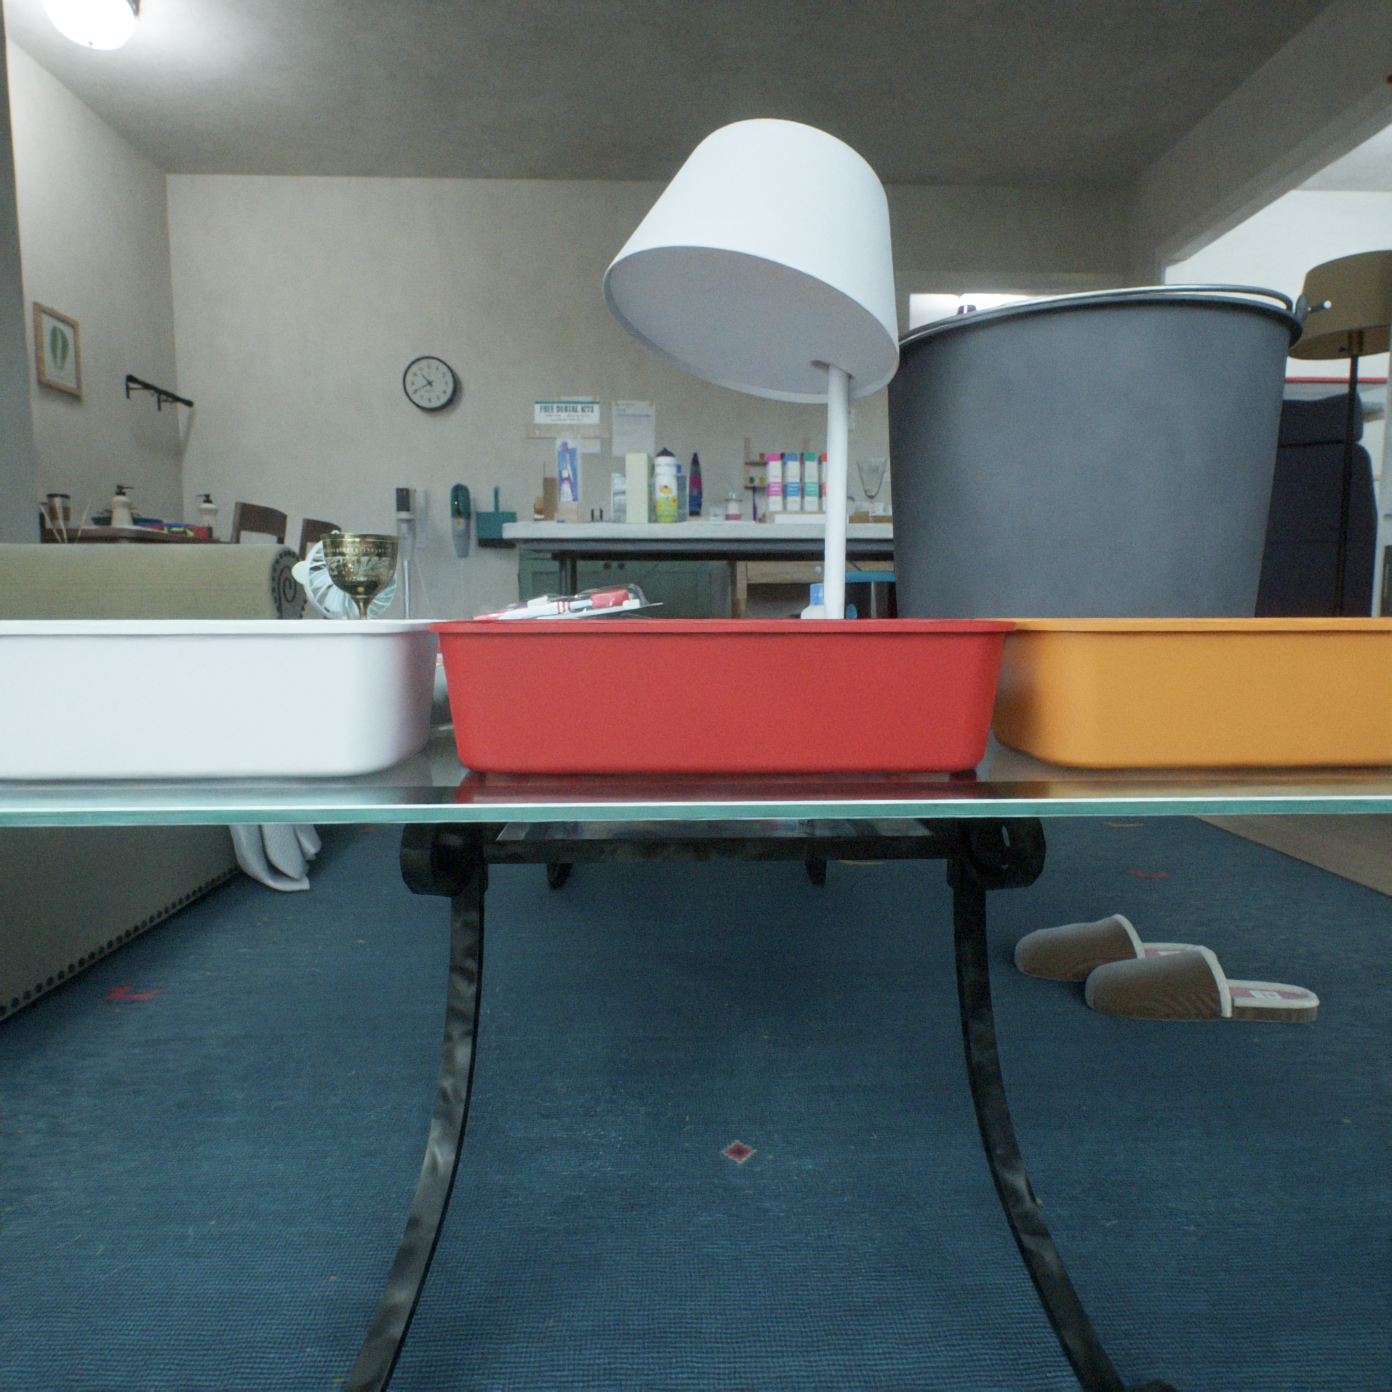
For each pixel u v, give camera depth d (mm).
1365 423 4693
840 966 1282
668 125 4026
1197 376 578
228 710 405
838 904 1549
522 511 4687
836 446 635
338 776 419
